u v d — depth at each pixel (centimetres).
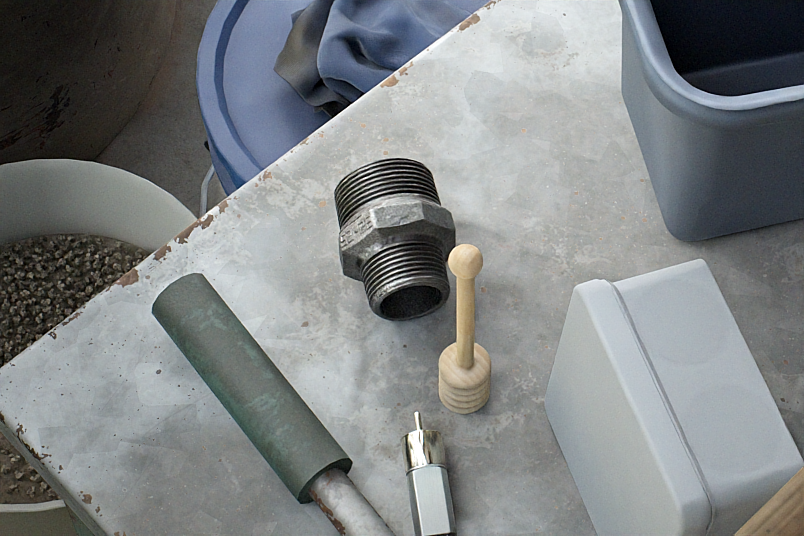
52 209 154.5
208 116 144.2
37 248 155.3
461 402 76.5
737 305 81.0
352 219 77.4
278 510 74.3
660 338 68.9
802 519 42.7
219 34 148.5
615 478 70.6
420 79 86.0
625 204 83.3
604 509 72.8
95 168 150.6
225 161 142.9
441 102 85.4
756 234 83.0
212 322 75.7
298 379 77.4
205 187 159.8
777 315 80.8
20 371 76.6
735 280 81.6
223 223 81.1
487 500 75.2
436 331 79.2
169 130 187.1
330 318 79.1
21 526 138.4
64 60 171.2
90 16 171.4
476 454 76.3
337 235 81.3
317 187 82.5
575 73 86.9
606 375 68.8
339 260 80.6
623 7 73.3
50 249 155.7
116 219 155.0
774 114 70.9
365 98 85.2
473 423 77.0
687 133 74.1
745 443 67.0
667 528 66.5
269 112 145.8
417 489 73.9
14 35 163.1
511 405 77.6
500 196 83.0
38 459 74.9
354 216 77.5
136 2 179.9
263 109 145.9
